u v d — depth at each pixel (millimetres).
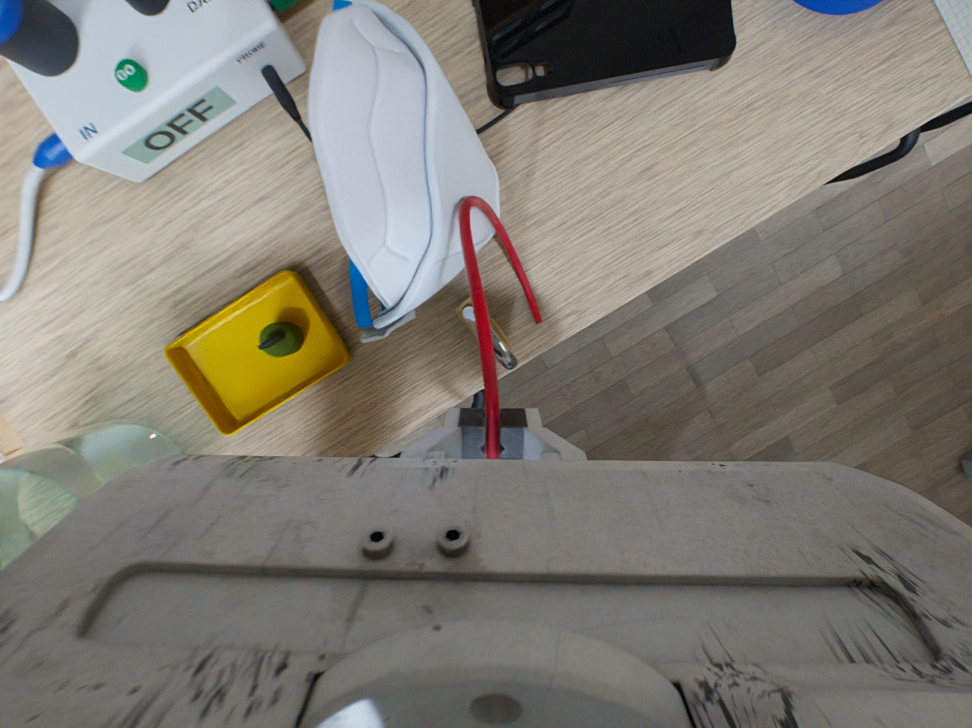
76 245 263
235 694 57
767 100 259
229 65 212
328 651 65
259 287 256
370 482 101
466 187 206
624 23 242
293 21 247
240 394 278
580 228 269
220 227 263
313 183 261
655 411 1225
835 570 76
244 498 96
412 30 172
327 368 276
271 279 255
